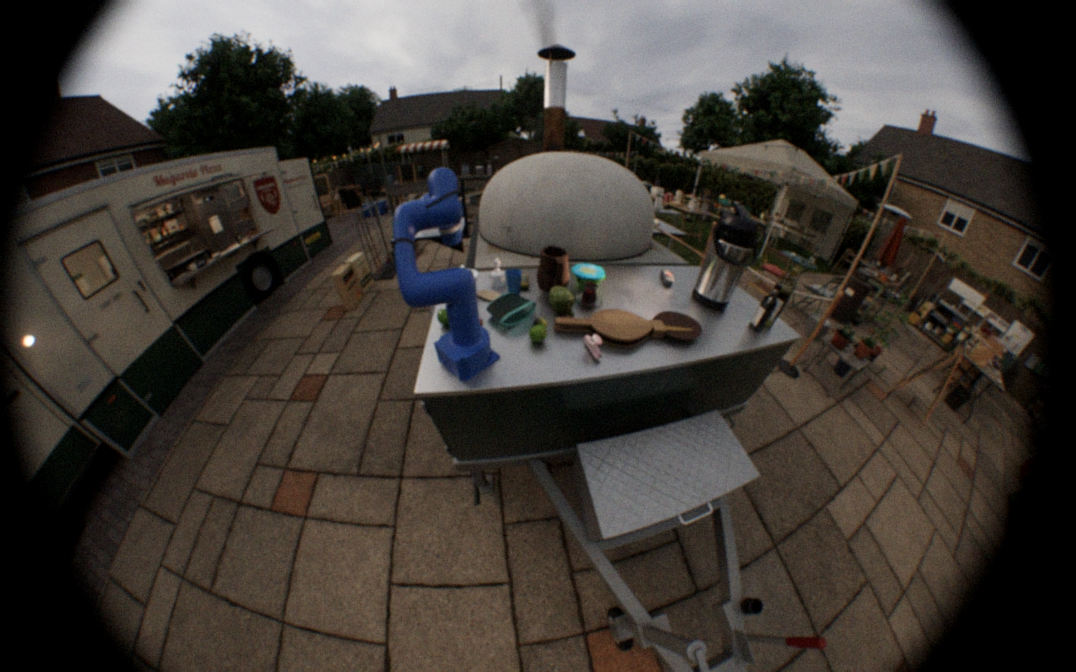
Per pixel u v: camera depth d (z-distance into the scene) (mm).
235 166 2018
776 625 460
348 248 4587
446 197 549
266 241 2861
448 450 865
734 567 531
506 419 756
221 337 2059
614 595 554
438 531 1033
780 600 551
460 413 705
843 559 557
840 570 520
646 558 906
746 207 8642
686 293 1050
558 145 1751
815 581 545
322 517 977
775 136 7388
